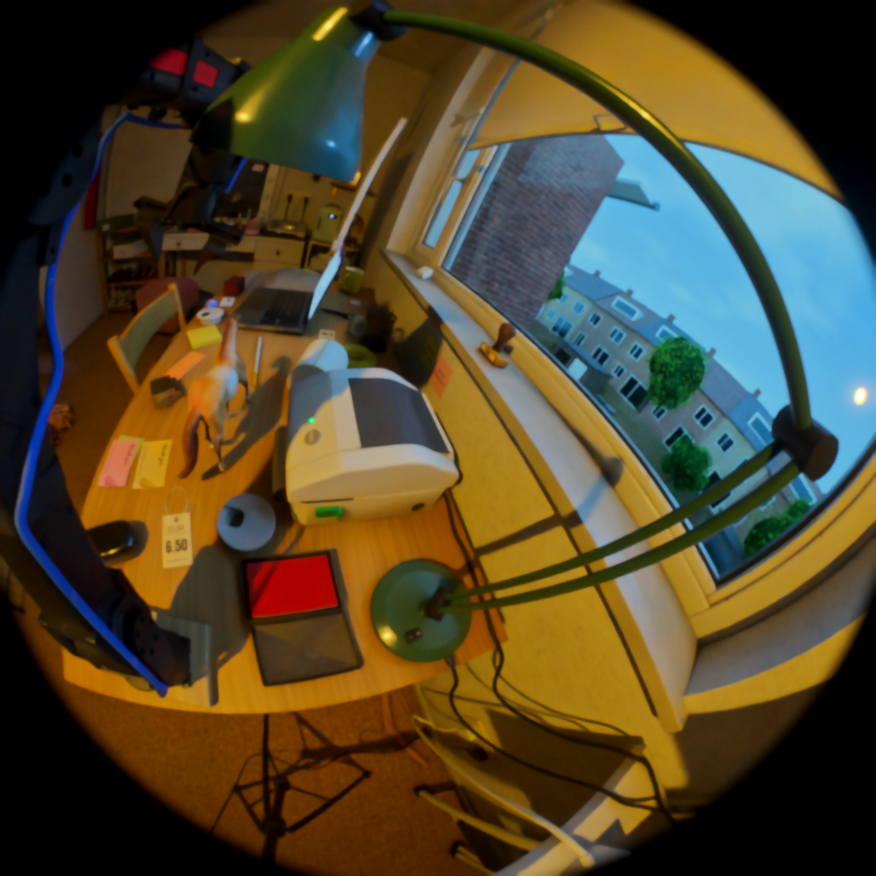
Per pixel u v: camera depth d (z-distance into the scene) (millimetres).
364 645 221
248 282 705
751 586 122
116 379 817
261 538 239
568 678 225
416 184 861
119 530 139
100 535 118
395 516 362
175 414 296
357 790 277
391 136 619
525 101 288
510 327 397
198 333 425
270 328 545
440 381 559
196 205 145
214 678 122
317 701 155
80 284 567
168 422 281
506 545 367
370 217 1657
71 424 497
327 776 291
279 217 1448
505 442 383
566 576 269
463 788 327
